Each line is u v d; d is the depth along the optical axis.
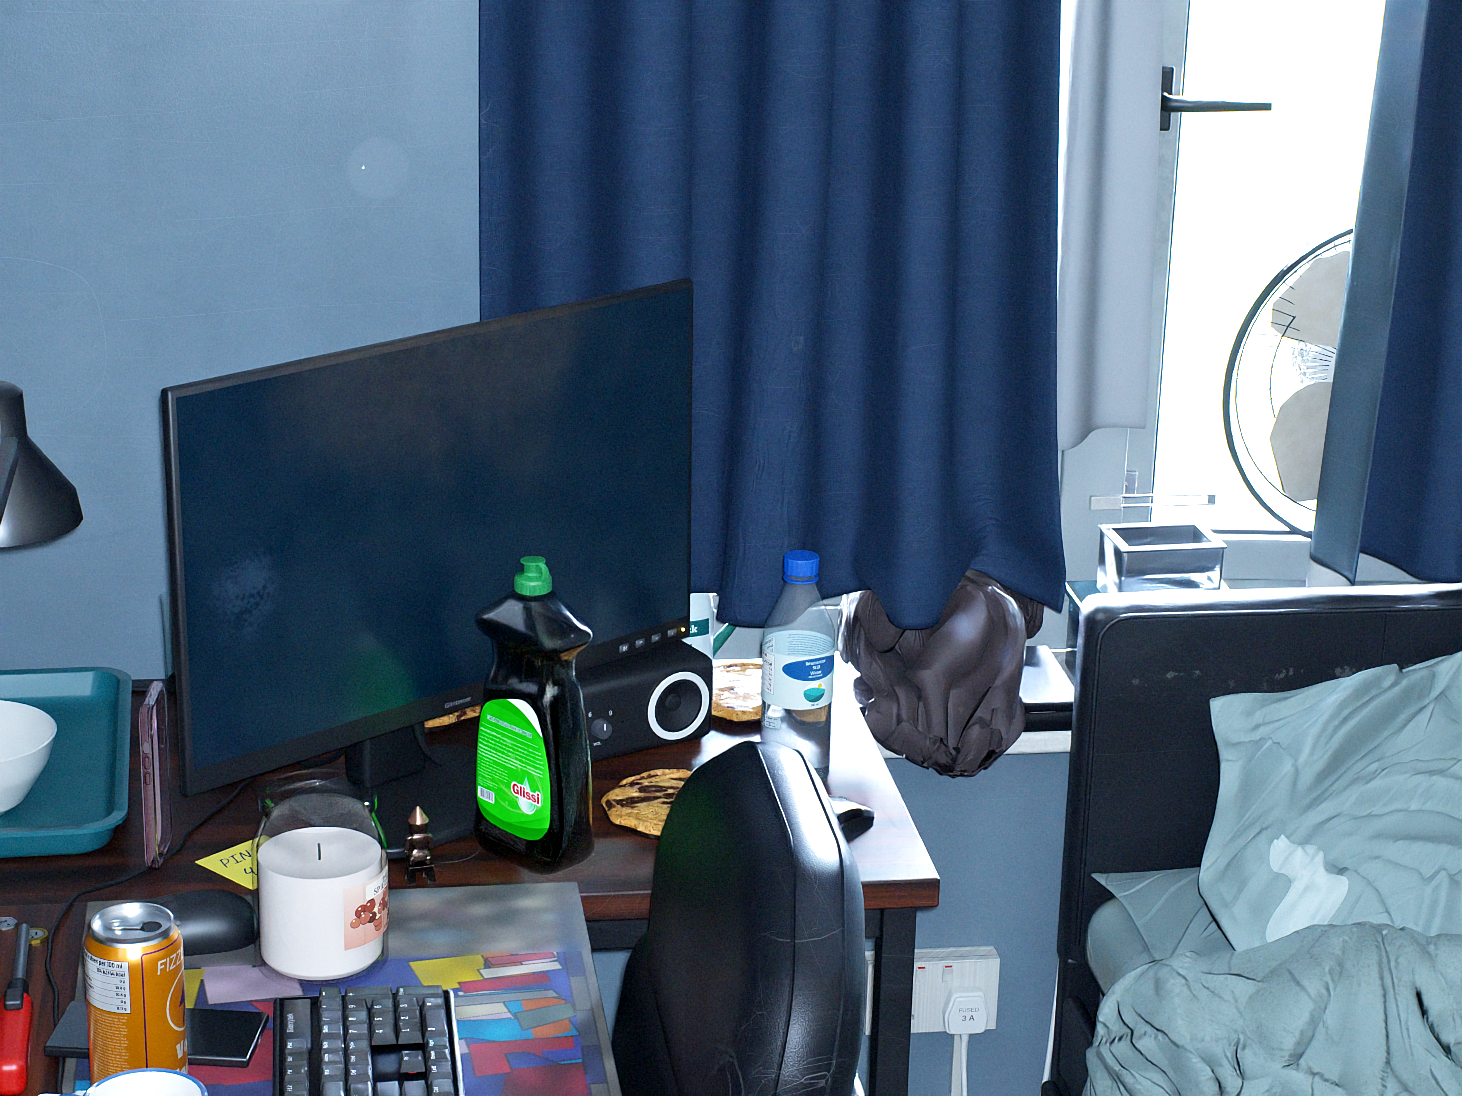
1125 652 3.032
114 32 2.798
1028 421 2.950
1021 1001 3.290
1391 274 2.922
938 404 2.884
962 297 2.965
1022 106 2.863
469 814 2.614
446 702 2.575
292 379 2.372
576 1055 2.193
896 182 2.828
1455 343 2.944
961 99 2.896
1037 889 3.246
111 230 2.860
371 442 2.445
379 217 2.893
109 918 2.024
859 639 3.095
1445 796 2.833
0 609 2.971
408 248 2.907
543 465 2.587
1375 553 3.098
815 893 1.988
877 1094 2.633
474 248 2.917
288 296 2.906
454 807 2.627
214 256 2.883
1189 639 3.038
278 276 2.898
